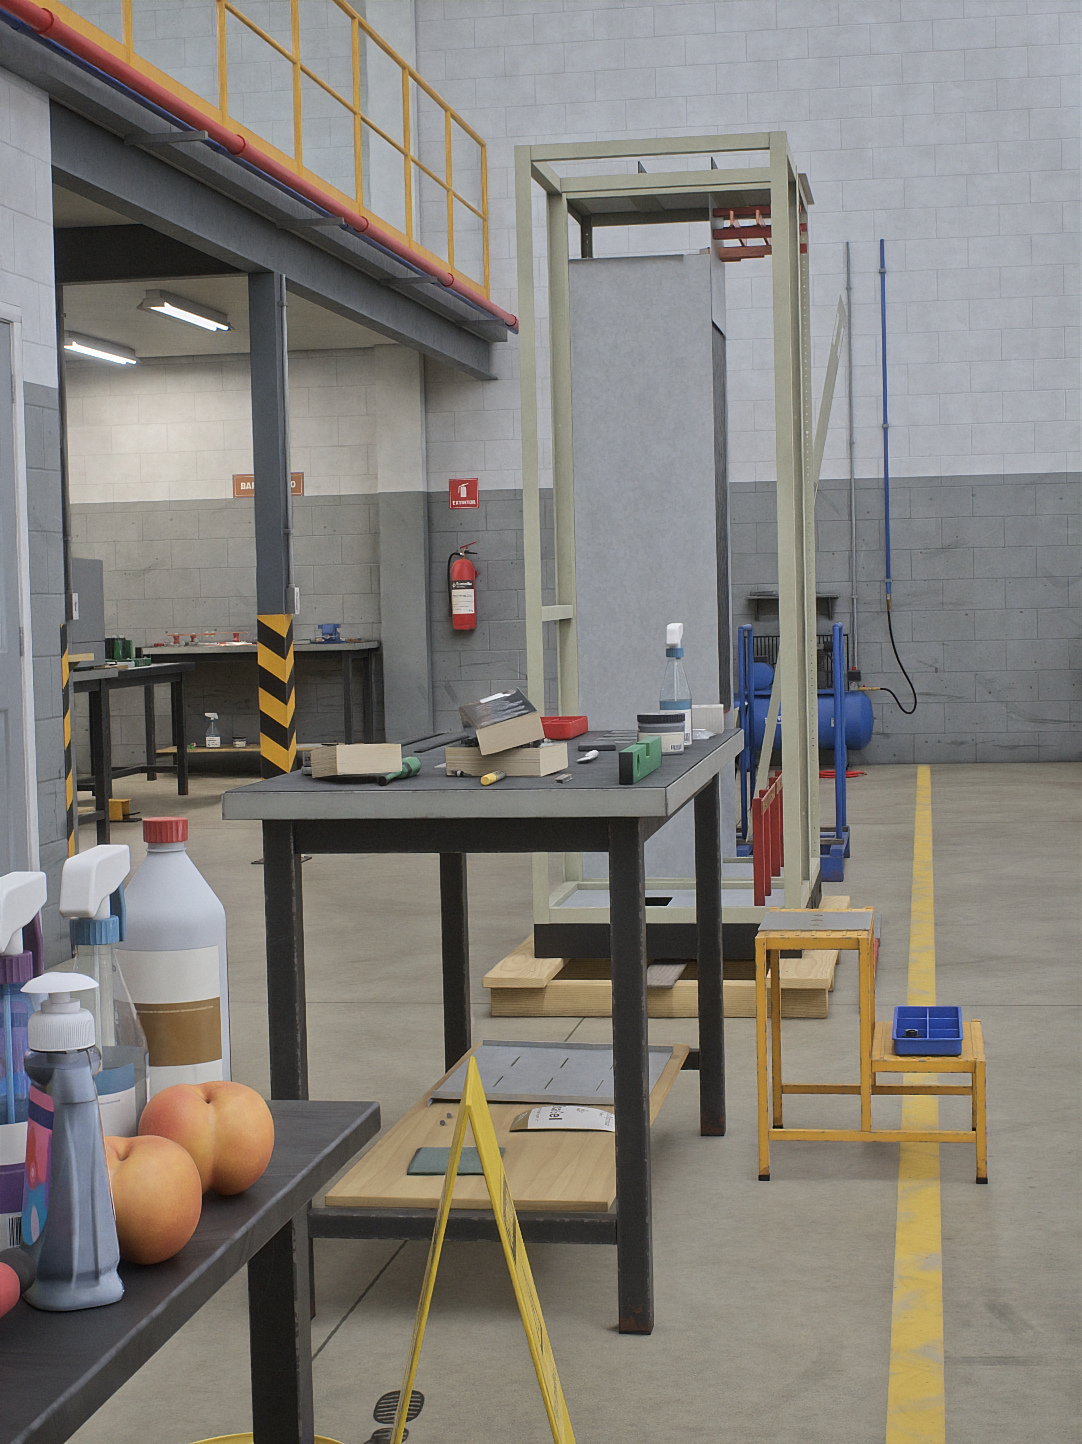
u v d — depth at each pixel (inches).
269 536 407.94
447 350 563.47
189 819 498.22
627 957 142.91
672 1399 132.25
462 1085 179.64
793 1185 179.45
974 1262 157.61
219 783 596.24
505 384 617.01
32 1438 45.30
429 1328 146.32
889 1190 177.18
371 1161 157.74
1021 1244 161.61
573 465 289.36
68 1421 47.21
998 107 592.35
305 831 146.21
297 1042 146.65
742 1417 129.05
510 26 611.54
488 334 592.01
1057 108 589.97
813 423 604.42
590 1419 129.35
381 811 142.91
